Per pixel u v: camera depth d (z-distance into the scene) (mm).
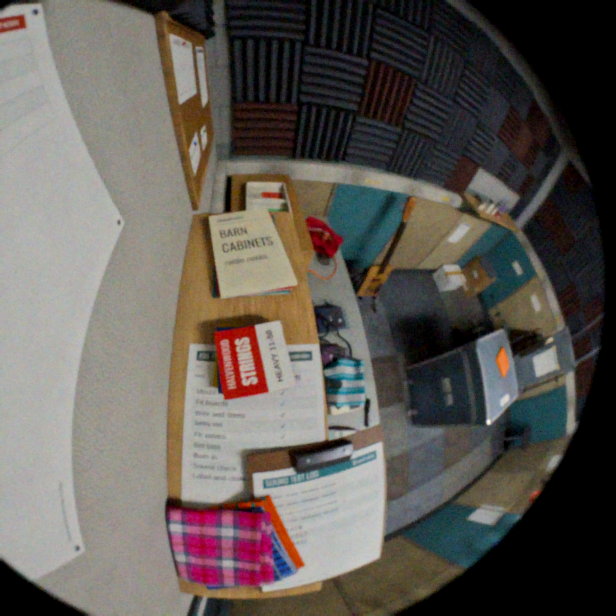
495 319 1353
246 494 205
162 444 232
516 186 614
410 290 1806
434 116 570
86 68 77
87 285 131
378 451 221
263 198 852
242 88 652
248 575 102
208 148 647
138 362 211
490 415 465
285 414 270
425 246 1509
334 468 215
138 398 197
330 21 323
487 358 650
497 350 654
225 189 937
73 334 112
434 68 327
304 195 1164
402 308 1706
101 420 127
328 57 483
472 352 730
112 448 129
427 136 688
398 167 897
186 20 178
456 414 728
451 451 881
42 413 69
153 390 239
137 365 208
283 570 106
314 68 535
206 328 346
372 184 1034
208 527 164
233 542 148
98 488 90
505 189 733
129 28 92
